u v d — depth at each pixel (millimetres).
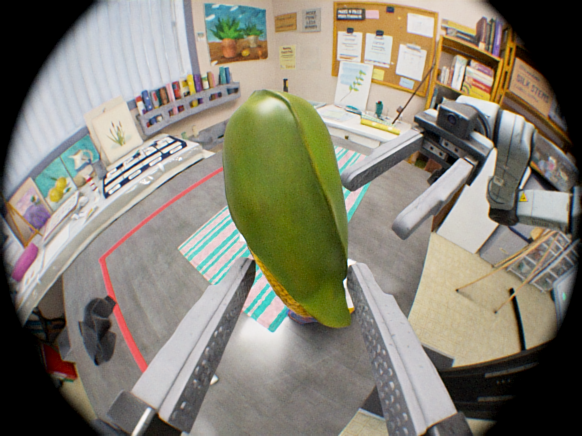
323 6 891
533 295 626
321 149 74
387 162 131
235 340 264
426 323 814
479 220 962
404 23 687
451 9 375
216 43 971
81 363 144
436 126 122
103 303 256
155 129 941
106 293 289
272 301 312
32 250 267
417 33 690
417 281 323
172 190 558
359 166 125
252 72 1433
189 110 1084
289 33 1239
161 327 263
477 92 576
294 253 79
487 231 937
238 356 244
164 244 403
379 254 377
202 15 728
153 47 678
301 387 209
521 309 612
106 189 577
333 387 206
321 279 87
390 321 57
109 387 139
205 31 844
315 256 82
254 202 74
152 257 374
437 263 1090
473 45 401
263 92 71
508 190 162
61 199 532
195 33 802
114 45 444
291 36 1256
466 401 178
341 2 787
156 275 342
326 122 1109
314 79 1492
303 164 70
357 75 1212
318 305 88
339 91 1382
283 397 197
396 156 131
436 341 720
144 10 421
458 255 1109
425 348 546
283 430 154
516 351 411
